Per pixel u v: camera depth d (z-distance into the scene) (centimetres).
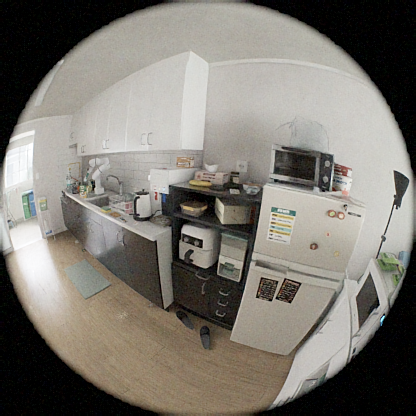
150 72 118.8
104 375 61.2
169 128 120.4
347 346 31.3
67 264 182.2
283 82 99.0
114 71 114.5
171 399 57.4
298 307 81.1
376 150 74.2
